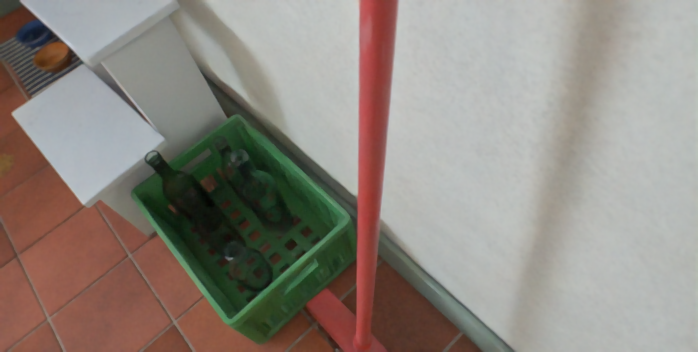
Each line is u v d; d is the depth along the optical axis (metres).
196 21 0.938
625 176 0.311
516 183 0.423
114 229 1.135
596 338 0.504
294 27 0.577
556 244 0.439
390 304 0.939
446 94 0.415
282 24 0.600
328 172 0.931
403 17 0.387
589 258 0.411
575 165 0.344
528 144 0.371
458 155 0.472
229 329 0.957
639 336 0.432
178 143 1.012
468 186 0.501
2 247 1.151
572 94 0.300
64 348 0.982
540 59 0.301
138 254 1.086
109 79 1.151
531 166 0.388
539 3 0.272
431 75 0.413
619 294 0.412
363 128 0.327
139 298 1.023
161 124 0.946
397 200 0.716
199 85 0.964
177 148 1.018
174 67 0.892
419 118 0.484
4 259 1.130
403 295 0.946
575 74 0.287
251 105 1.066
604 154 0.313
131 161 0.922
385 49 0.268
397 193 0.695
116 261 1.084
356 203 0.924
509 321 0.689
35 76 1.511
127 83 0.834
